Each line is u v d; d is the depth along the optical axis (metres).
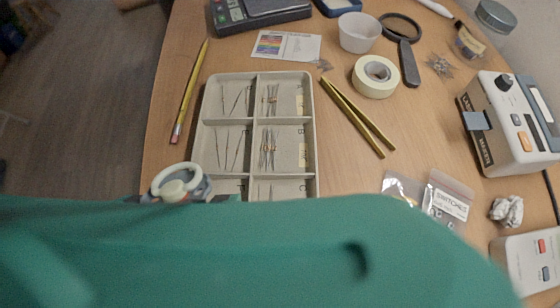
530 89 0.181
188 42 0.325
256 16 0.312
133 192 1.000
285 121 0.239
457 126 0.235
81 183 1.032
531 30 0.234
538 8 0.212
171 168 0.134
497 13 0.212
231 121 0.241
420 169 0.216
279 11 0.314
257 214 0.066
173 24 0.352
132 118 1.200
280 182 0.217
